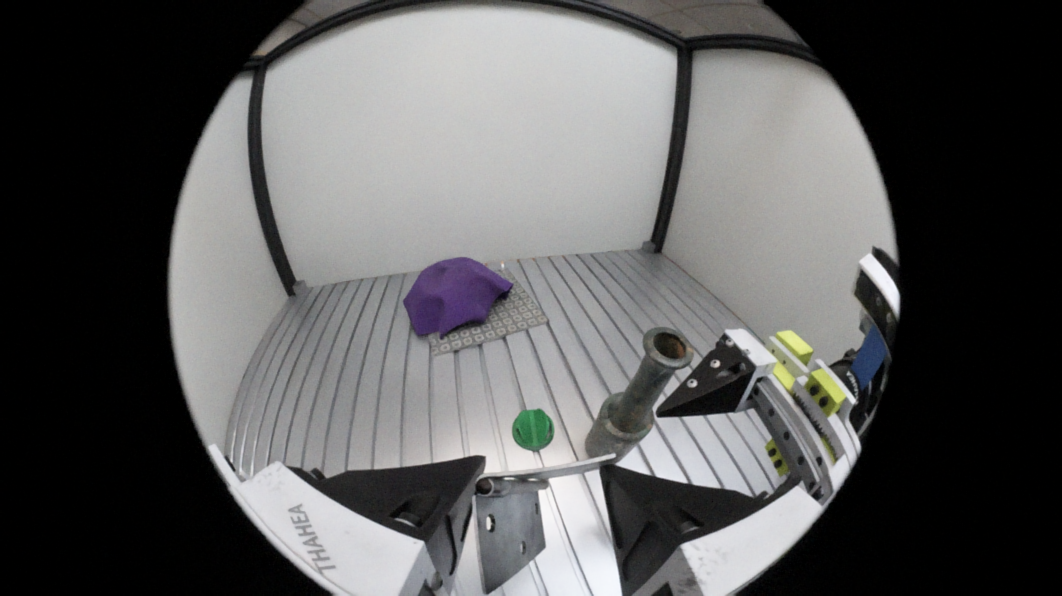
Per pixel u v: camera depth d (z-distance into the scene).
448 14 0.346
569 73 0.522
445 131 0.543
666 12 1.048
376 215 0.607
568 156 0.667
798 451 0.055
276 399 0.304
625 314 0.605
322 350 0.442
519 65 0.485
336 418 0.321
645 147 0.699
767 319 0.491
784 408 0.082
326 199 0.526
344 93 0.388
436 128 0.531
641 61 0.521
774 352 0.116
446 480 0.058
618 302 0.650
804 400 0.070
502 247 0.778
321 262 0.615
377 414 0.358
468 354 0.485
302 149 0.419
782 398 0.086
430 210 0.650
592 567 0.174
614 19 0.416
